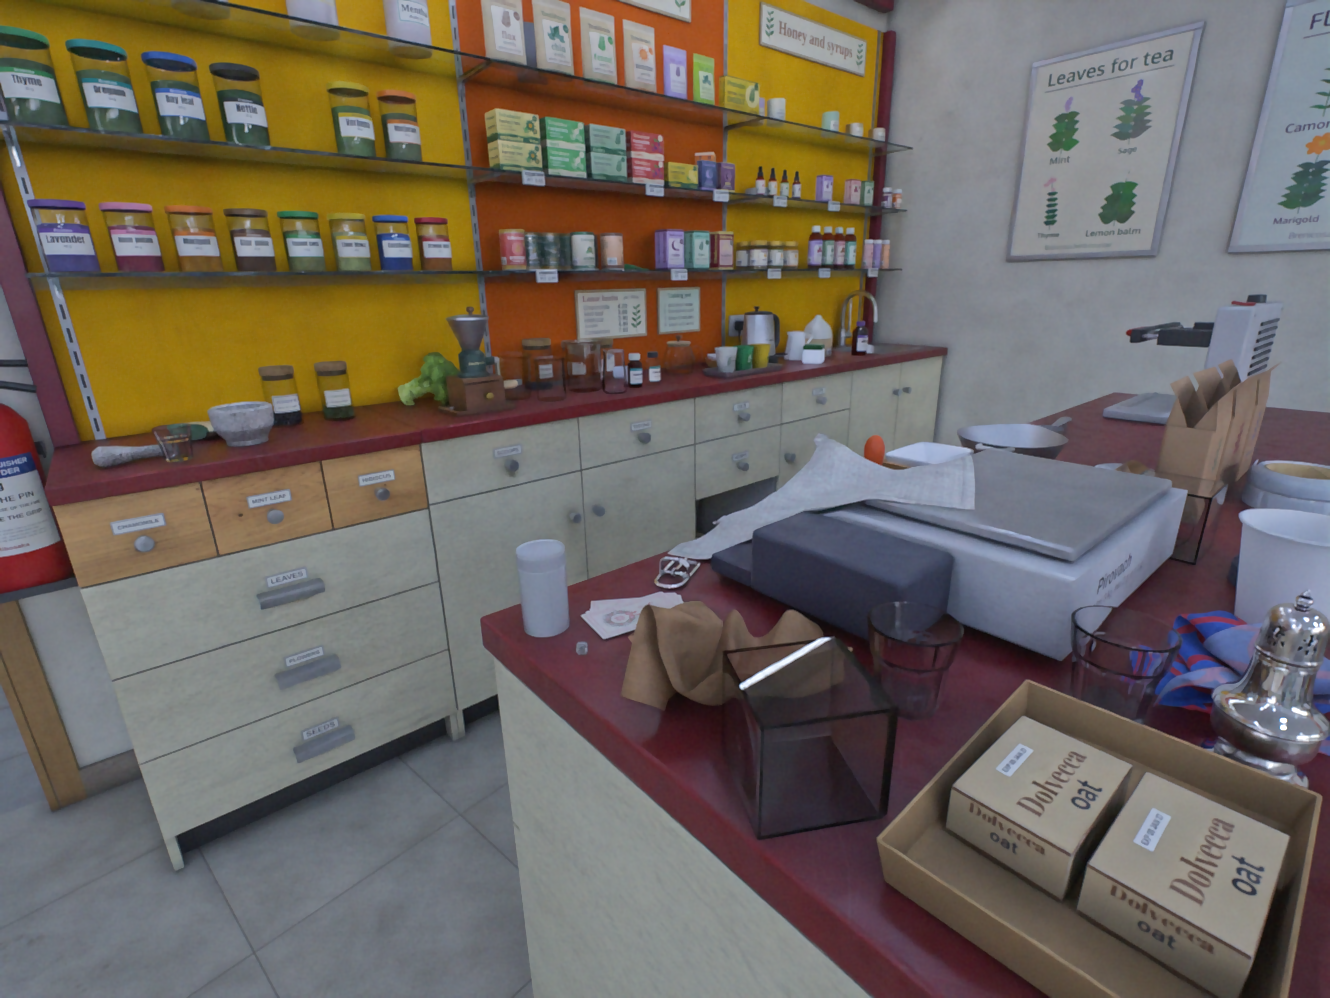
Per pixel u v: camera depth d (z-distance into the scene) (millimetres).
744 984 399
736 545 693
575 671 526
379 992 1178
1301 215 2100
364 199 1735
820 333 2743
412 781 1679
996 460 748
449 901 1349
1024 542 531
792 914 347
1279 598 539
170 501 1260
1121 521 570
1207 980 276
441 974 1206
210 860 1459
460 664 1761
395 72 1715
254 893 1376
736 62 2433
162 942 1277
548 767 565
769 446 2404
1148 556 626
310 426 1590
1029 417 2875
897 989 300
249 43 1508
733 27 2388
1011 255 2781
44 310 1389
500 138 1753
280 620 1438
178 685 1339
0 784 1699
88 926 1312
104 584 1223
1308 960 295
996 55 2668
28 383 1415
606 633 578
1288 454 1101
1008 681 501
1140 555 603
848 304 3219
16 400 1409
